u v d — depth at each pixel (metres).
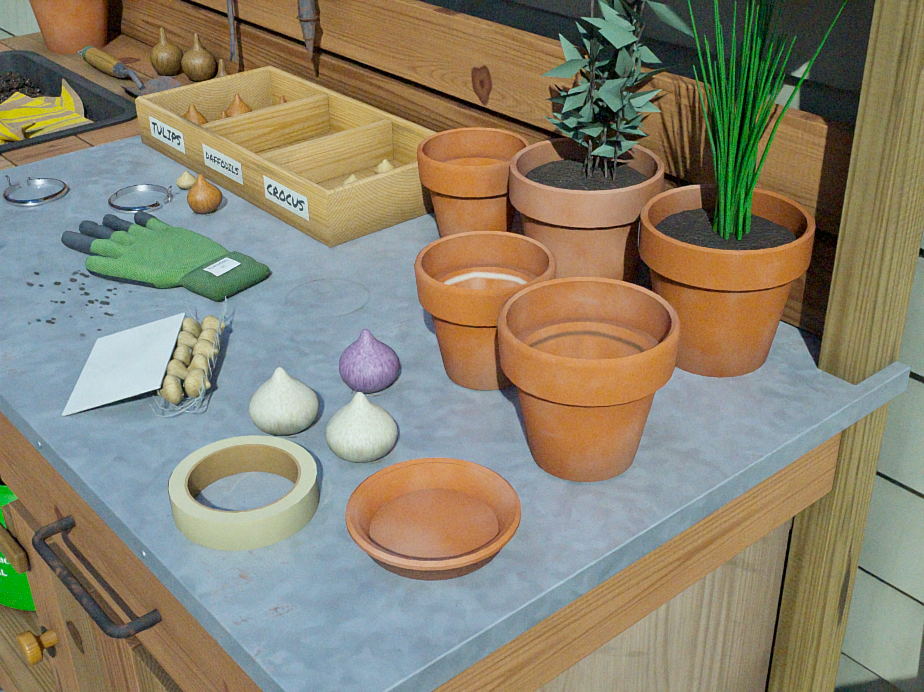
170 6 1.780
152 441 0.923
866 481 1.062
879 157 0.887
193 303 1.121
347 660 0.716
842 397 0.960
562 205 1.025
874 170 0.894
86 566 1.000
